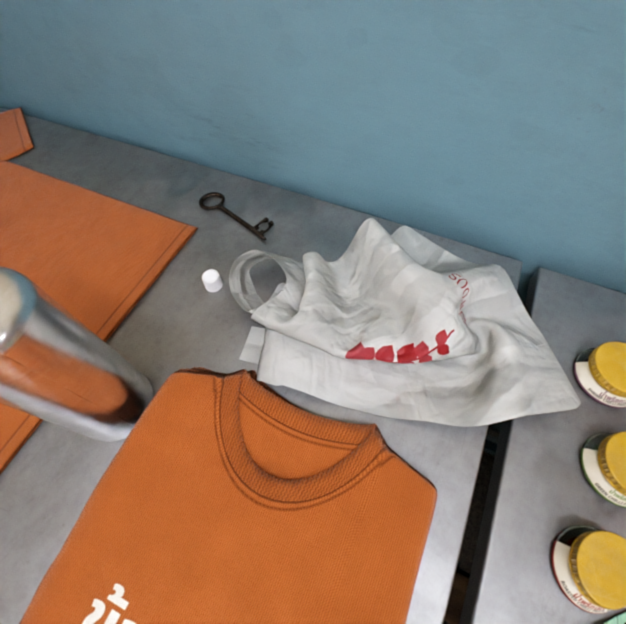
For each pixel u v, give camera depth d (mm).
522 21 302
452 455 358
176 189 580
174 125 593
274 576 282
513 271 470
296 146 518
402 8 332
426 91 382
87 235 529
